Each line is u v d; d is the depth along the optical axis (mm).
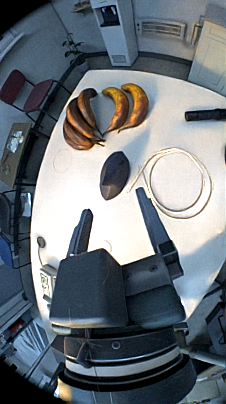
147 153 290
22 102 815
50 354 665
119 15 412
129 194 295
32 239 317
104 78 288
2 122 686
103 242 301
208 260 290
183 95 280
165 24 579
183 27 554
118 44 792
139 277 58
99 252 53
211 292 1105
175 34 689
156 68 1159
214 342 780
